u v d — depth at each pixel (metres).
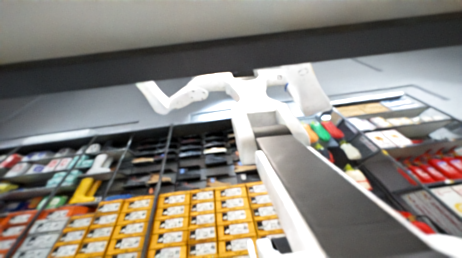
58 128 3.337
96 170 2.015
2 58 0.213
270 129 0.457
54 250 1.290
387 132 1.825
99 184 2.023
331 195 0.223
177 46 0.208
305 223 0.191
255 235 1.219
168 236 1.280
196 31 0.211
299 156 0.328
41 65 0.194
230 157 2.287
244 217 1.328
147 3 0.180
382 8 0.211
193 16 0.196
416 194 1.432
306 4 0.198
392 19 0.220
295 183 0.252
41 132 3.290
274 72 0.711
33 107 4.379
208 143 2.317
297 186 0.246
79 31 0.196
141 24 0.197
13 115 4.098
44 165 2.425
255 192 1.477
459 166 1.513
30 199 2.108
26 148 2.471
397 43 0.216
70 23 0.188
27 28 0.188
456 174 1.458
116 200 1.542
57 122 3.524
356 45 0.212
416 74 3.465
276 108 0.535
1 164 2.212
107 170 2.022
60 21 0.186
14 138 3.290
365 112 2.131
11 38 0.195
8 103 4.616
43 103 4.509
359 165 1.939
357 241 0.163
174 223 1.347
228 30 0.214
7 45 0.201
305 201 0.217
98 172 1.955
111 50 0.219
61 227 1.409
